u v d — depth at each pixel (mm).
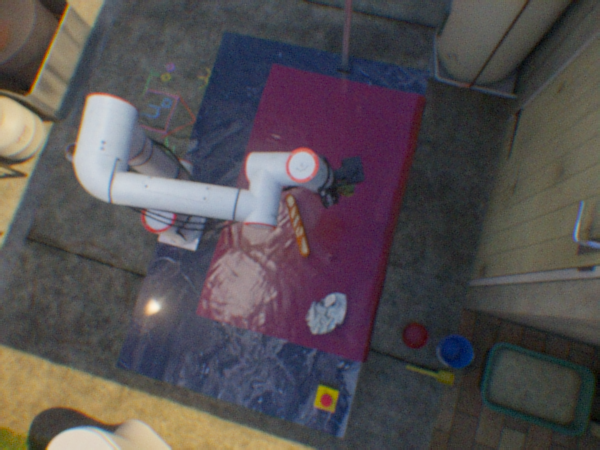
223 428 2072
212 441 2065
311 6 2454
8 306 2285
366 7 2422
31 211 2375
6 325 2266
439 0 2389
